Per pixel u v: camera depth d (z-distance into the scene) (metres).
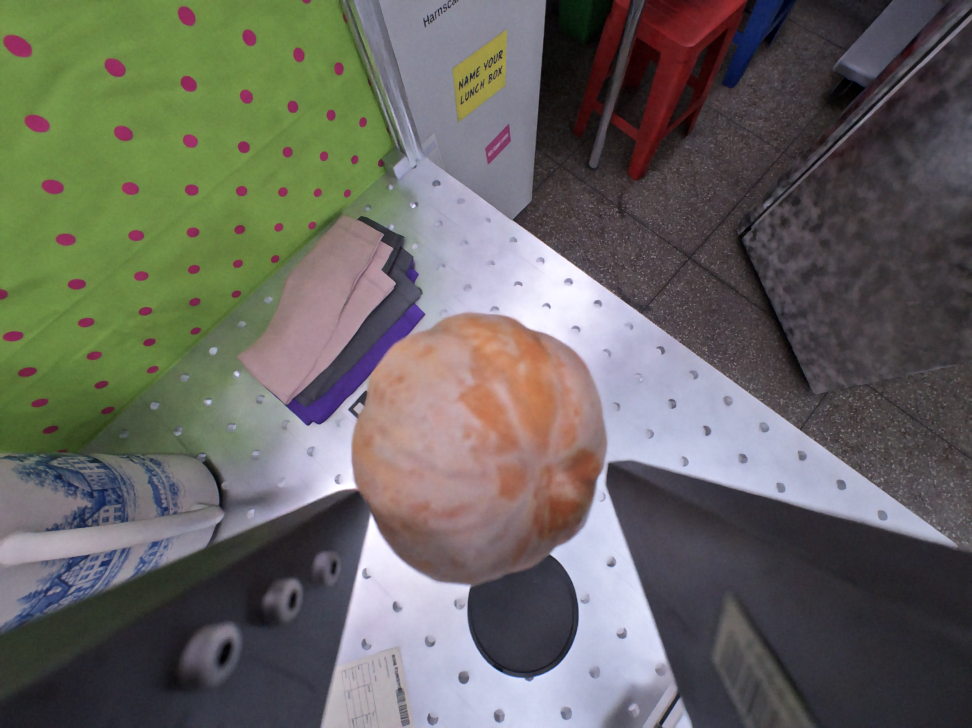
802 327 1.130
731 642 0.050
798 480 0.458
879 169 0.832
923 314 0.816
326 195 0.536
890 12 1.372
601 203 1.391
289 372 0.486
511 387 0.077
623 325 0.516
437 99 0.715
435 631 0.429
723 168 1.413
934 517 1.086
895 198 0.816
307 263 0.541
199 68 0.341
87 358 0.428
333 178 0.527
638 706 0.405
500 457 0.073
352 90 0.466
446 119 0.767
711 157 1.427
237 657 0.051
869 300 0.920
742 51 1.394
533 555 0.083
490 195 1.103
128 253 0.392
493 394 0.076
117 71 0.303
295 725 0.062
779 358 1.220
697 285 1.295
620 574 0.438
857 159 0.871
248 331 0.532
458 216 0.570
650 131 1.230
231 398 0.508
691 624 0.062
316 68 0.417
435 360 0.080
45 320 0.374
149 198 0.375
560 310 0.525
